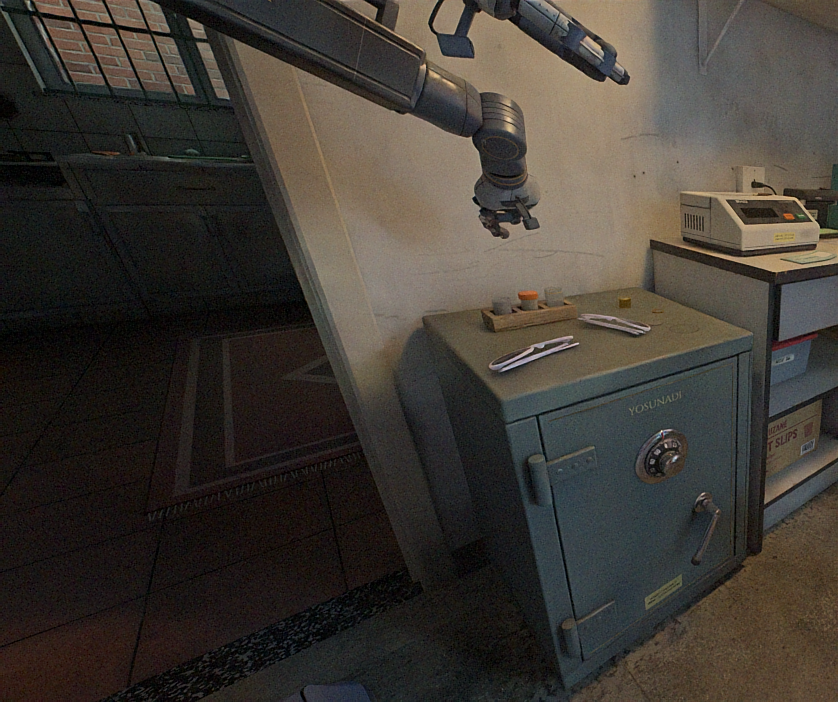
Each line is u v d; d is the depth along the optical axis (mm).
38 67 2351
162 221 2379
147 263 2386
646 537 880
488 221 750
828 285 1045
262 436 1546
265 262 2684
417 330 888
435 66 532
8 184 2128
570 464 696
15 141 2315
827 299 1059
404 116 780
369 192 778
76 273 2247
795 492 1367
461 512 1059
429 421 953
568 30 424
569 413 679
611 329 875
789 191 1369
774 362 1224
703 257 1040
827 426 1541
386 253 819
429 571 1037
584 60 477
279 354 2130
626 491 807
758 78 1278
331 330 798
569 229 1036
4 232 2081
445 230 871
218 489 1304
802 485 1384
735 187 1339
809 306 1018
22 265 2138
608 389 714
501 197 703
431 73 523
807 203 1382
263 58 648
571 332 846
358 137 748
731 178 1318
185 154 2627
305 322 2519
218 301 2612
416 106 527
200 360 2022
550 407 653
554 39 473
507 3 405
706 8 1101
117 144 2524
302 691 619
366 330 824
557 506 714
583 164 1014
